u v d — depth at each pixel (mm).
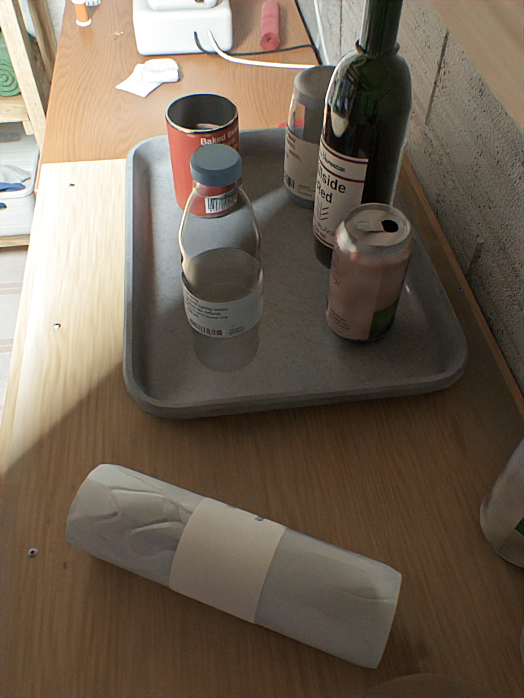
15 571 447
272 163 764
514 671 409
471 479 497
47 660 410
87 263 652
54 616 427
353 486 492
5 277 1852
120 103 1065
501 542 437
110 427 524
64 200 719
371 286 513
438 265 656
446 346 557
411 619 429
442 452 512
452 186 670
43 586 440
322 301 616
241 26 1259
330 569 385
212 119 676
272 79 1124
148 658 411
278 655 413
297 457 508
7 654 412
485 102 571
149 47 1142
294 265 649
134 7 1120
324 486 492
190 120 674
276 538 398
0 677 403
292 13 1300
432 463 506
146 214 695
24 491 486
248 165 761
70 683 402
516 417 534
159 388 547
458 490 491
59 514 475
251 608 385
